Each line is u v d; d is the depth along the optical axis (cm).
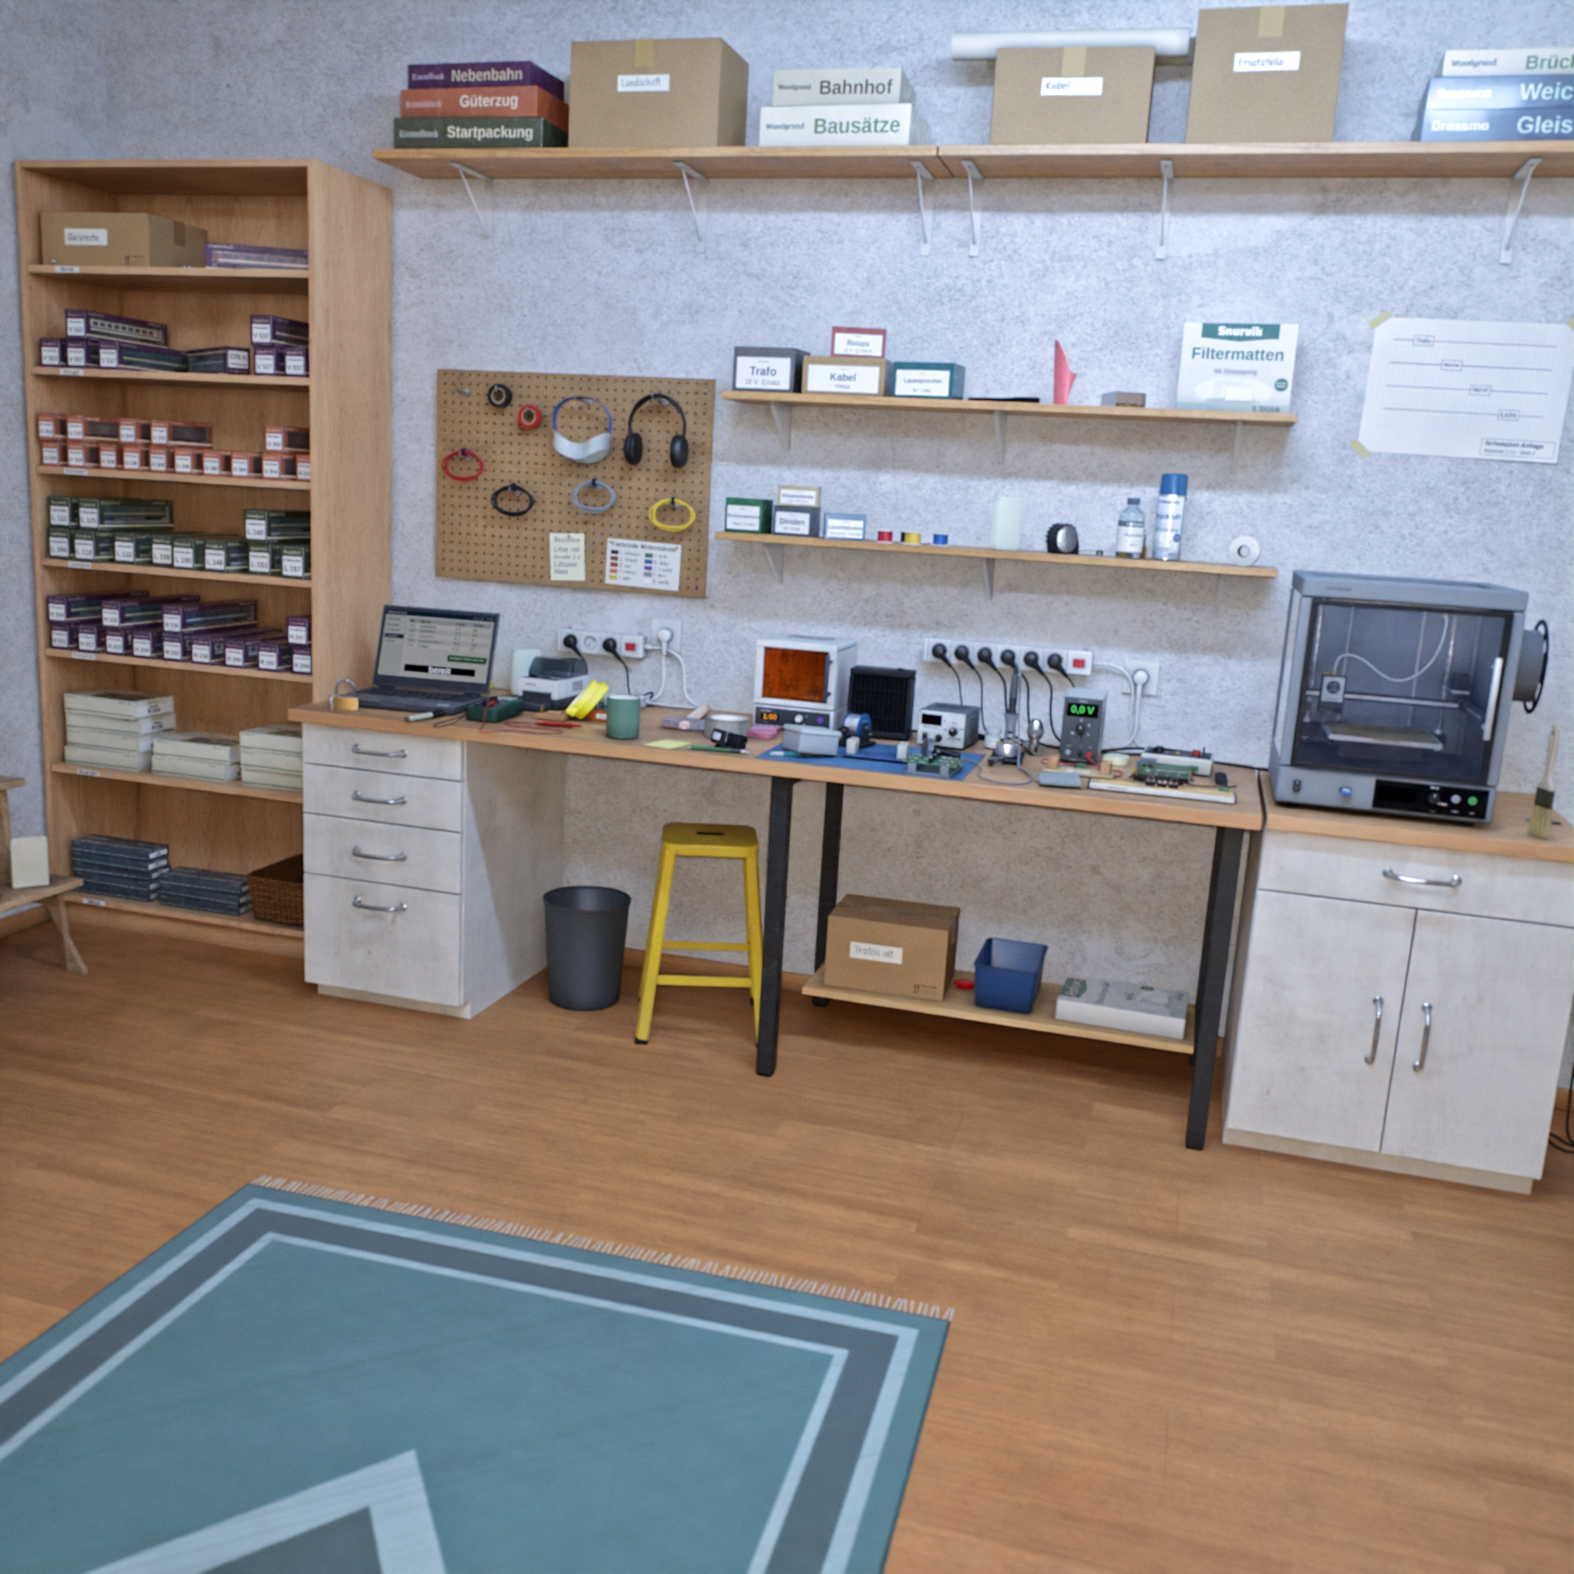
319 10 386.8
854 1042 365.3
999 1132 318.1
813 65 353.7
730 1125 313.8
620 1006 380.8
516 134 355.0
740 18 356.5
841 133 332.8
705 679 390.6
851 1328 239.4
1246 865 354.4
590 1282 248.6
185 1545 183.4
